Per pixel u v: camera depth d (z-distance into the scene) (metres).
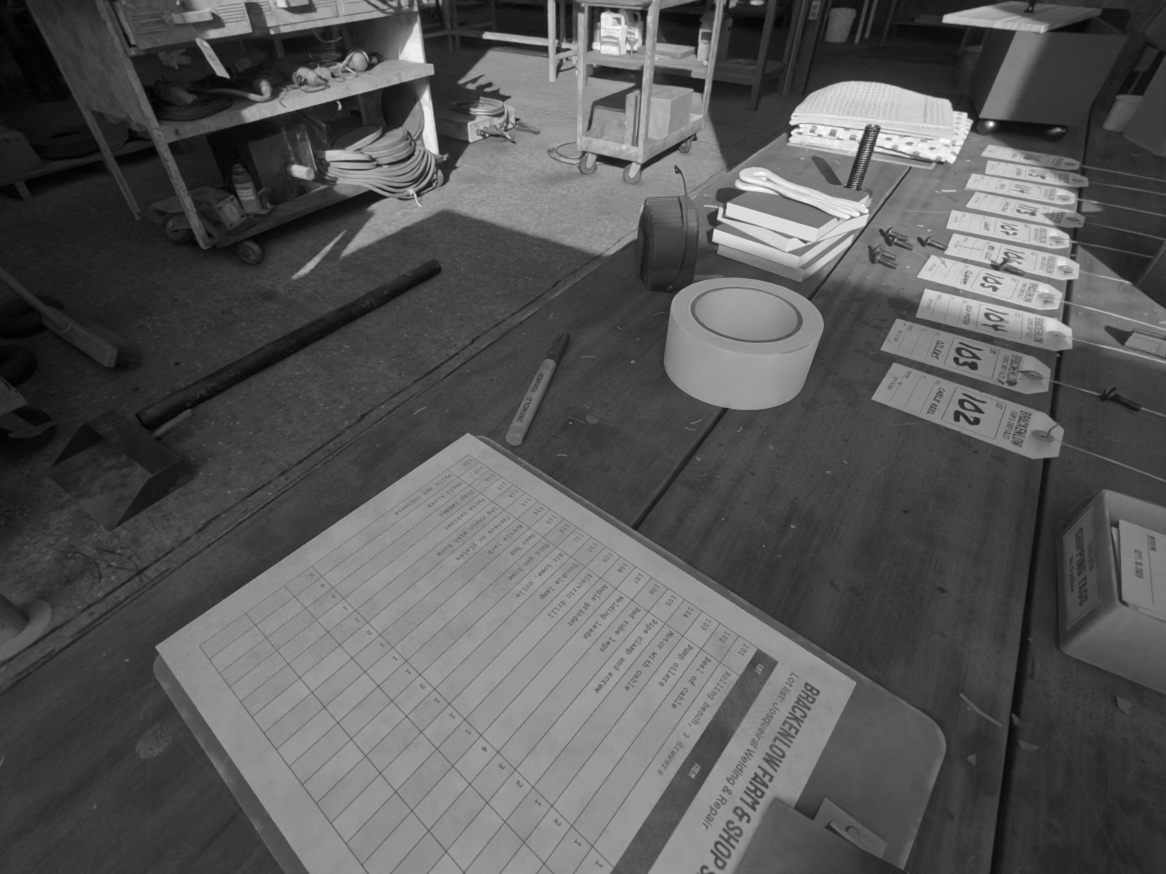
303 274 2.402
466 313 2.166
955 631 0.305
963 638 0.302
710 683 0.282
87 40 1.923
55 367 1.928
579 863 0.229
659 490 0.382
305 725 0.268
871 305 0.551
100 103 2.121
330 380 1.866
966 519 0.360
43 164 3.067
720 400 0.437
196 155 3.555
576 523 0.354
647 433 0.419
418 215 2.850
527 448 0.408
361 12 2.418
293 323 2.122
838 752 0.259
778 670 0.286
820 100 0.919
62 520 1.447
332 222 2.793
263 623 0.306
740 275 0.595
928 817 0.243
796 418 0.431
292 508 0.369
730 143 3.667
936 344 0.499
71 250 2.583
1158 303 0.550
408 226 2.753
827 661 0.290
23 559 1.361
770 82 4.892
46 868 0.232
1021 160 0.849
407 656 0.292
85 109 2.241
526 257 2.505
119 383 1.861
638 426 0.425
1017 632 0.304
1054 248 0.638
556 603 0.314
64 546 1.388
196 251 2.568
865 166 0.700
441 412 0.438
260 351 1.885
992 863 0.240
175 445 1.646
